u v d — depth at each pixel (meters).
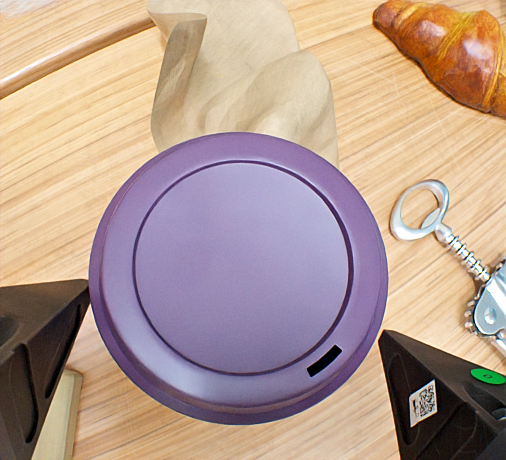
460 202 0.239
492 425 0.061
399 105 0.262
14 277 0.218
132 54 0.271
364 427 0.194
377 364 0.206
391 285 0.221
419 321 0.214
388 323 0.214
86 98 0.258
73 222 0.230
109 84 0.262
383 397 0.200
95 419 0.194
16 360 0.068
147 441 0.191
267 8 0.251
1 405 0.059
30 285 0.102
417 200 0.239
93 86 0.262
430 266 0.225
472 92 0.246
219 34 0.249
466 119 0.261
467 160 0.250
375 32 0.284
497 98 0.244
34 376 0.076
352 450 0.190
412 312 0.216
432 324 0.214
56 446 0.172
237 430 0.194
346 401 0.200
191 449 0.190
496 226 0.234
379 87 0.267
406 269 0.225
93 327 0.211
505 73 0.232
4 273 0.219
